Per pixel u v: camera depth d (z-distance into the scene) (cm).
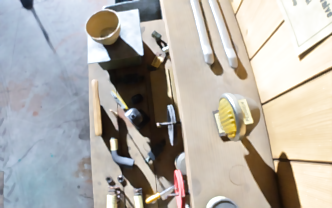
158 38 104.3
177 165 75.3
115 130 98.1
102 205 89.5
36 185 183.4
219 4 57.9
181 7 59.6
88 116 193.7
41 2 247.4
